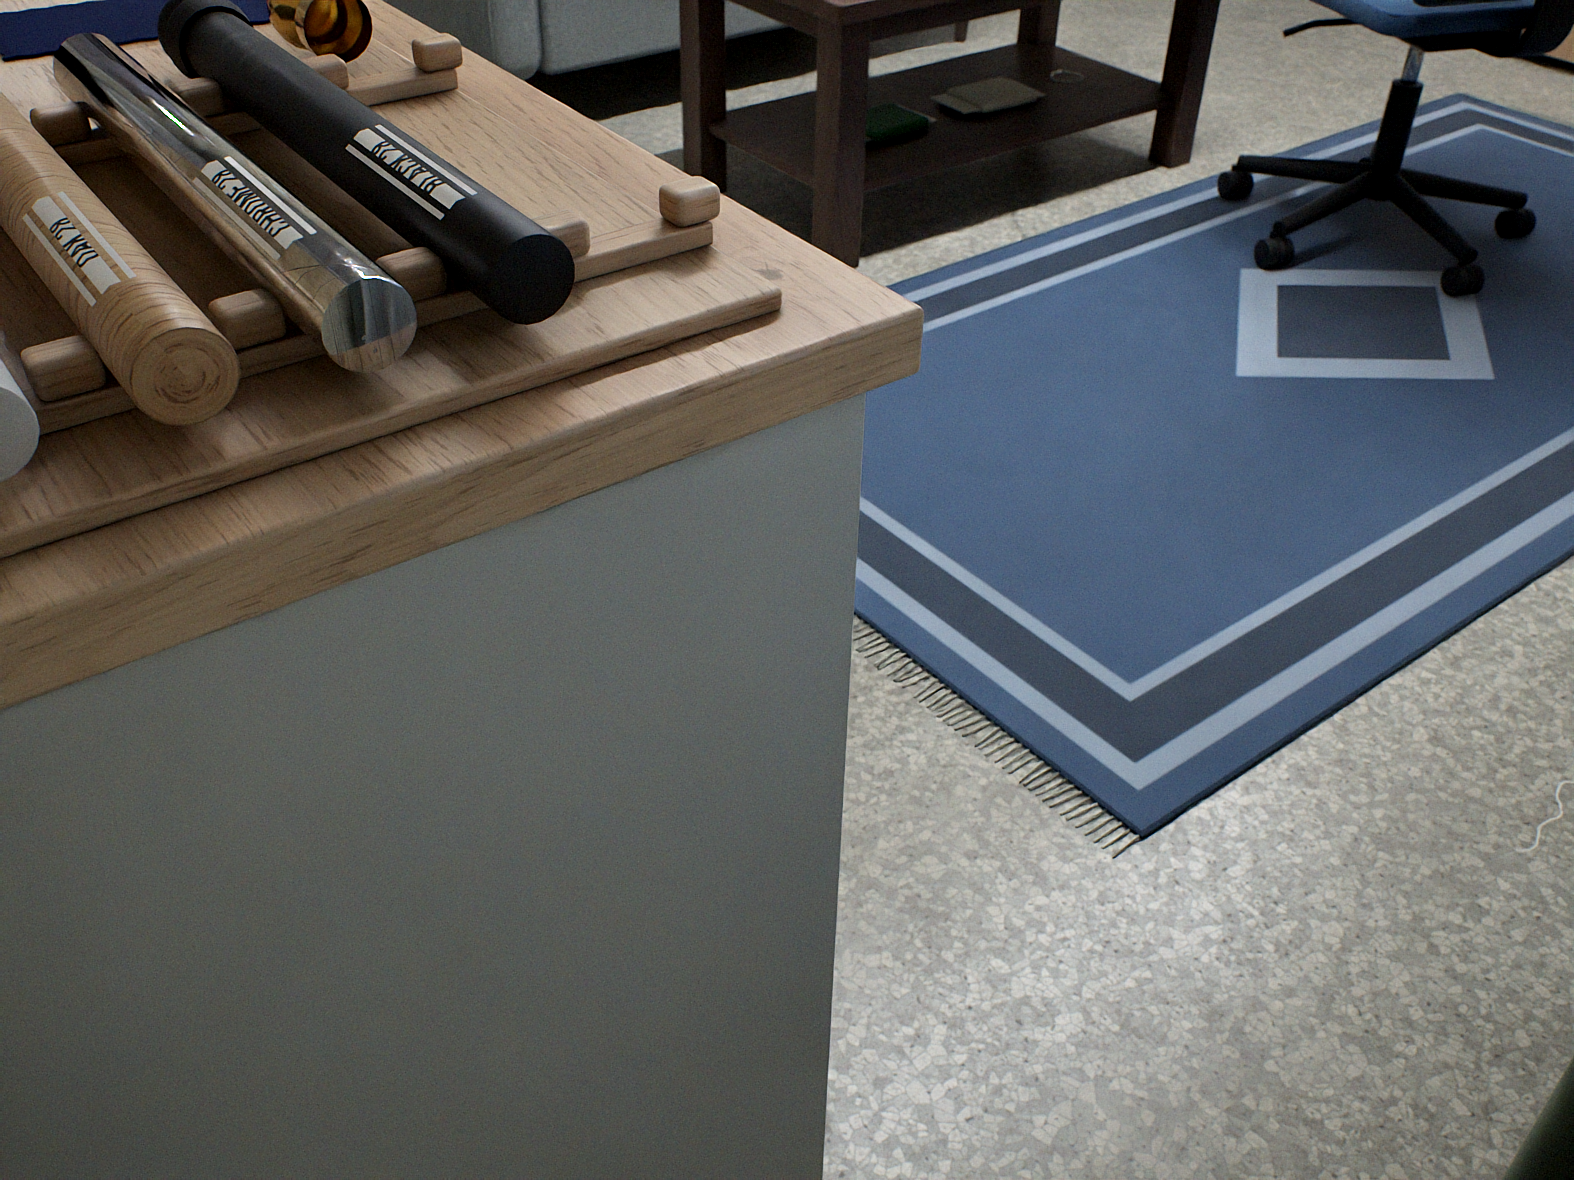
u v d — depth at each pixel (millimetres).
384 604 407
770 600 508
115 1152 450
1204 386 2175
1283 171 2662
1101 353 2253
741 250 506
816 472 489
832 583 524
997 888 1398
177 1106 457
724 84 2628
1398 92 2467
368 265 396
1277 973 1323
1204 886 1404
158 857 404
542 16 2787
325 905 452
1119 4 3799
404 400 405
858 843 1441
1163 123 2854
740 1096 674
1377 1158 1177
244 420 395
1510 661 1682
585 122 604
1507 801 1502
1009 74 2898
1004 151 2602
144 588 354
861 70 2288
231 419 395
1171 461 2005
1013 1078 1231
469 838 476
